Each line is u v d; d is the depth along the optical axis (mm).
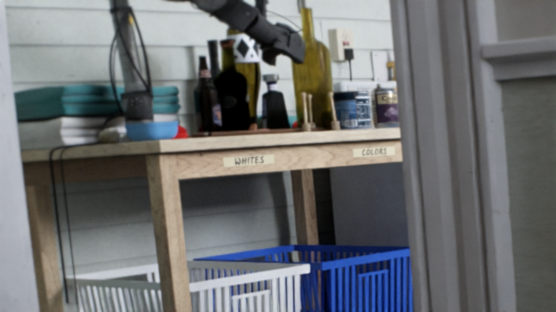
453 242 1193
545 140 1118
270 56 2881
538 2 1094
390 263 3129
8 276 1934
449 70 1154
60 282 2924
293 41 2876
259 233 3527
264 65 3505
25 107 2807
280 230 3586
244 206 3478
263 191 3532
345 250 3383
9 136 1926
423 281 1221
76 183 3067
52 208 3024
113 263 3171
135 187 3208
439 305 1214
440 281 1208
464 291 1192
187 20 3295
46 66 2982
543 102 1112
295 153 2817
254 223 3514
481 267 1170
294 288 2893
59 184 3031
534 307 1161
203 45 3334
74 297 3082
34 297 1977
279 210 3585
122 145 2567
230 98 2945
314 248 3462
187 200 3331
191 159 2598
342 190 3557
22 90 2814
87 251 3104
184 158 2584
